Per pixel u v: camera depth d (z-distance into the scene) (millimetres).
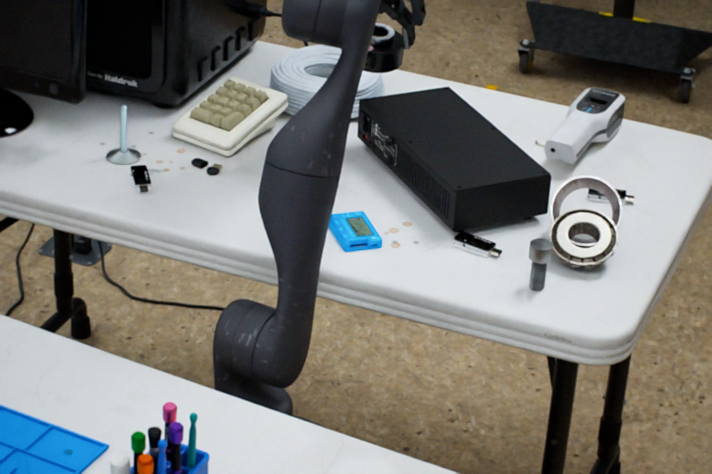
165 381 2082
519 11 4792
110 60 2678
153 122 2675
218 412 2034
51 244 3576
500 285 2312
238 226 2412
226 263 2381
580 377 3262
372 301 2319
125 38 2650
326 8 2072
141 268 3519
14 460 1927
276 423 2022
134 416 2017
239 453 1968
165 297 3430
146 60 2653
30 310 3362
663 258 2396
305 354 2206
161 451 1732
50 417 2006
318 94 2128
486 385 3225
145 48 2644
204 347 3285
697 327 3433
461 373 3255
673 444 3091
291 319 2158
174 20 2611
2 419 1992
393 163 2532
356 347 3313
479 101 2798
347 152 2620
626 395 3218
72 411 2019
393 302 2307
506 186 2402
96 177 2513
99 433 1985
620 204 2390
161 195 2477
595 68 4488
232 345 2179
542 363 3297
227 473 1935
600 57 4319
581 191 2552
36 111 2690
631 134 2725
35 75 2528
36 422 1991
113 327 3327
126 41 2651
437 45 4558
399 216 2459
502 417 3140
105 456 1948
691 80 4268
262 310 2193
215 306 3400
